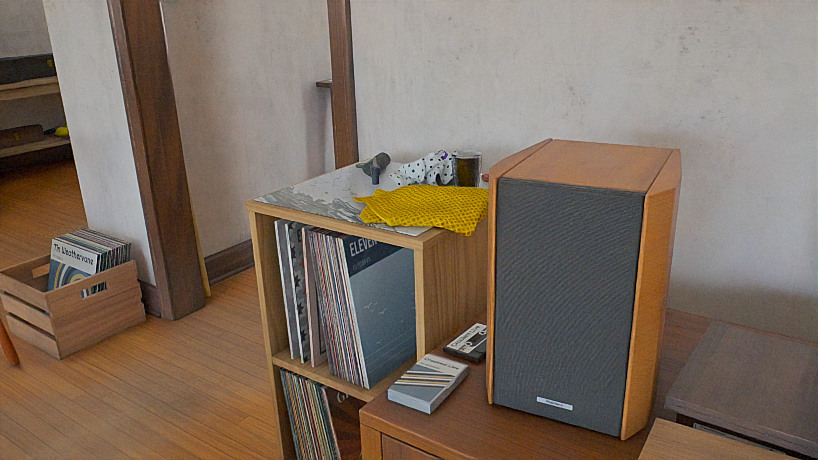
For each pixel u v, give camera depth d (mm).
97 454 1760
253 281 2800
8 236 3419
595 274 746
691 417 794
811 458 761
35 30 4752
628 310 741
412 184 1346
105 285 2342
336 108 1681
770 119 1130
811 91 1082
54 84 4492
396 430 847
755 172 1169
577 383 802
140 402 1983
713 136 1192
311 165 3190
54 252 2460
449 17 1432
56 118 4992
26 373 2152
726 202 1213
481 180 1393
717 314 1285
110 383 2085
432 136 1552
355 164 1524
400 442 852
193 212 2557
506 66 1389
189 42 2507
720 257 1249
